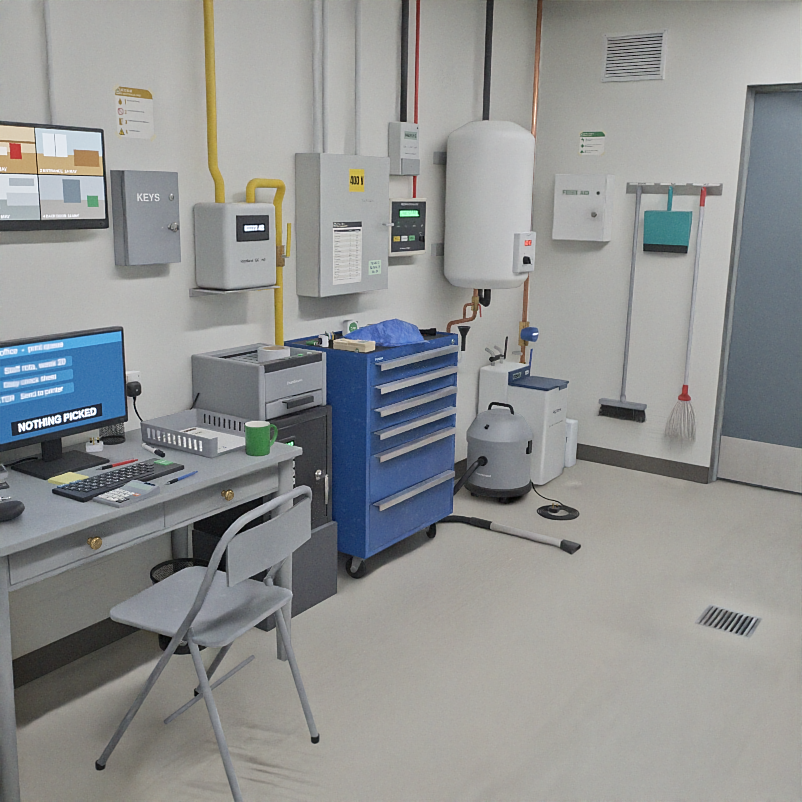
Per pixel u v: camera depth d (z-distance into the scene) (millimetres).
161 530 2486
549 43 5032
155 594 2467
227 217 3052
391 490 3633
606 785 2411
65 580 2921
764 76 4431
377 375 3438
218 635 2247
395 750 2545
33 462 2637
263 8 3281
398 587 3592
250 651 3074
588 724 2687
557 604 3469
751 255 4714
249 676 2917
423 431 3770
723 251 4688
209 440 2727
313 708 2744
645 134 4814
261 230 3180
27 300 2668
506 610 3411
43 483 2490
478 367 4987
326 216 3534
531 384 4821
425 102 4207
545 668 3000
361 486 3494
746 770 2485
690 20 4583
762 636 3246
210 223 3085
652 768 2486
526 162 4185
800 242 4568
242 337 3432
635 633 3251
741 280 4765
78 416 2664
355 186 3656
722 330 4761
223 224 3054
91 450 2791
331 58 3624
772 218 4624
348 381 3439
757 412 4836
